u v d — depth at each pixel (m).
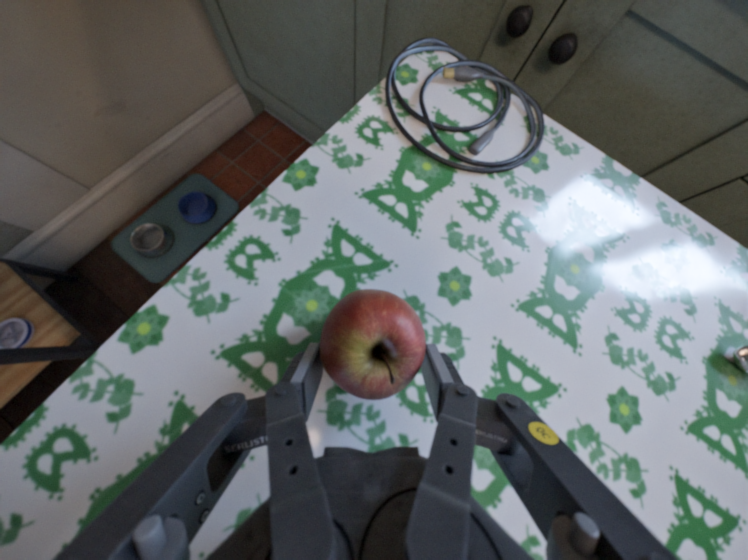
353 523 0.057
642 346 0.193
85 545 0.051
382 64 0.536
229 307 0.168
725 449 0.178
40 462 0.135
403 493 0.063
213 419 0.084
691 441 0.177
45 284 0.837
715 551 0.159
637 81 0.324
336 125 0.217
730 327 0.206
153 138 0.854
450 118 0.234
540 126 0.239
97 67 0.641
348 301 0.125
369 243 0.191
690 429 0.179
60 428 0.140
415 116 0.225
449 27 0.407
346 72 0.603
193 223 0.950
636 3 0.272
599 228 0.218
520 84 0.403
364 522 0.057
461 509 0.053
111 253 0.898
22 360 0.495
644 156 0.381
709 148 0.324
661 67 0.302
